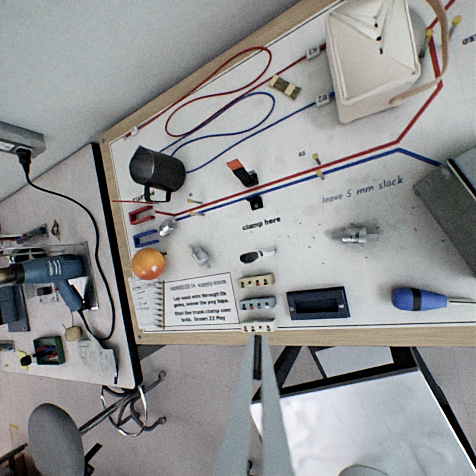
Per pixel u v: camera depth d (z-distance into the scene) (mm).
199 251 505
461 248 310
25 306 989
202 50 490
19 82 482
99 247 739
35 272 665
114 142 637
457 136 322
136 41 444
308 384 564
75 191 776
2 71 452
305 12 399
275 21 422
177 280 569
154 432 1888
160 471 1888
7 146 603
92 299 766
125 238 644
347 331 404
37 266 671
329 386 511
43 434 1312
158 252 554
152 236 597
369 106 334
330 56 340
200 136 511
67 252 814
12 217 993
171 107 541
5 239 891
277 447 75
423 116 337
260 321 457
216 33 459
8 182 885
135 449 2013
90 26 403
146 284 618
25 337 1016
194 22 430
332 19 319
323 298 401
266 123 442
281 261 448
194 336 558
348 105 320
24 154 625
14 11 361
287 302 448
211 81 489
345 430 495
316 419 521
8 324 1057
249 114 456
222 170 492
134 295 642
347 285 398
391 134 356
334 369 915
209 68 490
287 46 416
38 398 2769
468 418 990
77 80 504
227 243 499
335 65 320
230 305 506
